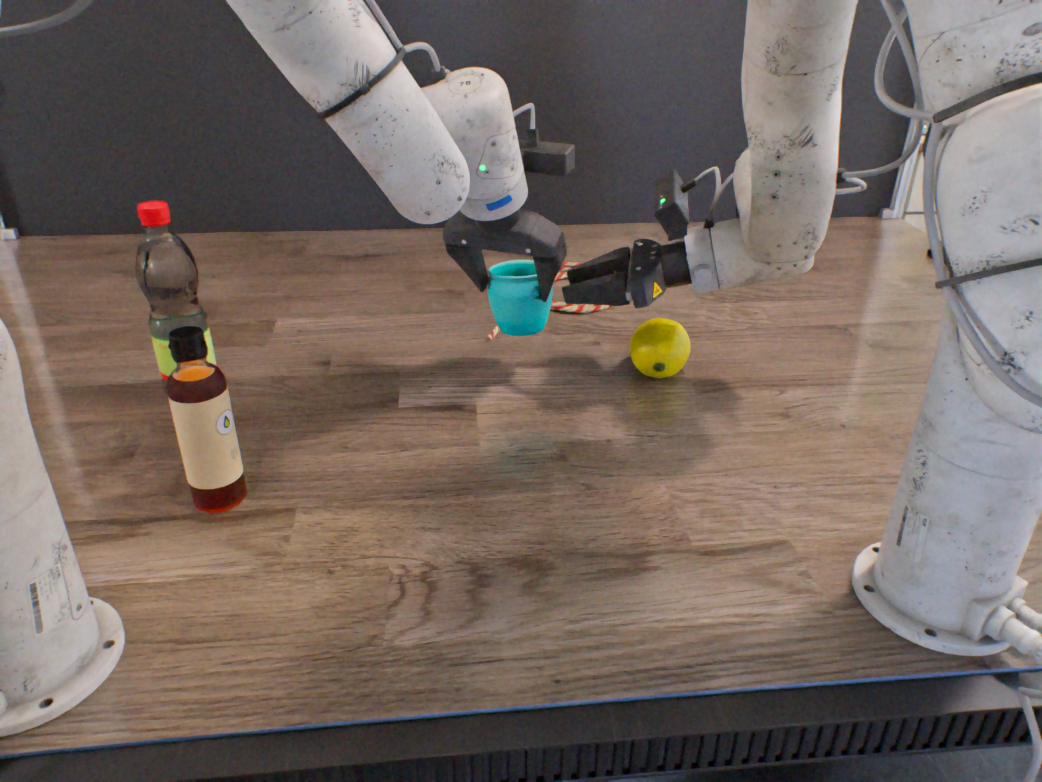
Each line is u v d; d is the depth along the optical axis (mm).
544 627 630
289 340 1090
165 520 744
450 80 728
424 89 731
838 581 680
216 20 1334
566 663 598
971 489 562
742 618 640
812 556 707
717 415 922
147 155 1424
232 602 651
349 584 671
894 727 571
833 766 1116
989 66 455
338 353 1056
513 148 758
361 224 1523
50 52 1332
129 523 740
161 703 565
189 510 758
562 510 762
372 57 604
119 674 587
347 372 1009
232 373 1004
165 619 635
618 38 1414
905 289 1276
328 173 1471
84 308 1180
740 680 586
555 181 1524
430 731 549
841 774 1105
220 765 526
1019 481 550
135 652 605
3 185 1423
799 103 675
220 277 1298
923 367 1035
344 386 976
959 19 453
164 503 767
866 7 1435
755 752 569
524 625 631
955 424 558
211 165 1443
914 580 618
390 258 1387
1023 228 417
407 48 635
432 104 721
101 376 994
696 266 866
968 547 582
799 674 592
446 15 1366
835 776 1102
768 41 642
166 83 1371
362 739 543
